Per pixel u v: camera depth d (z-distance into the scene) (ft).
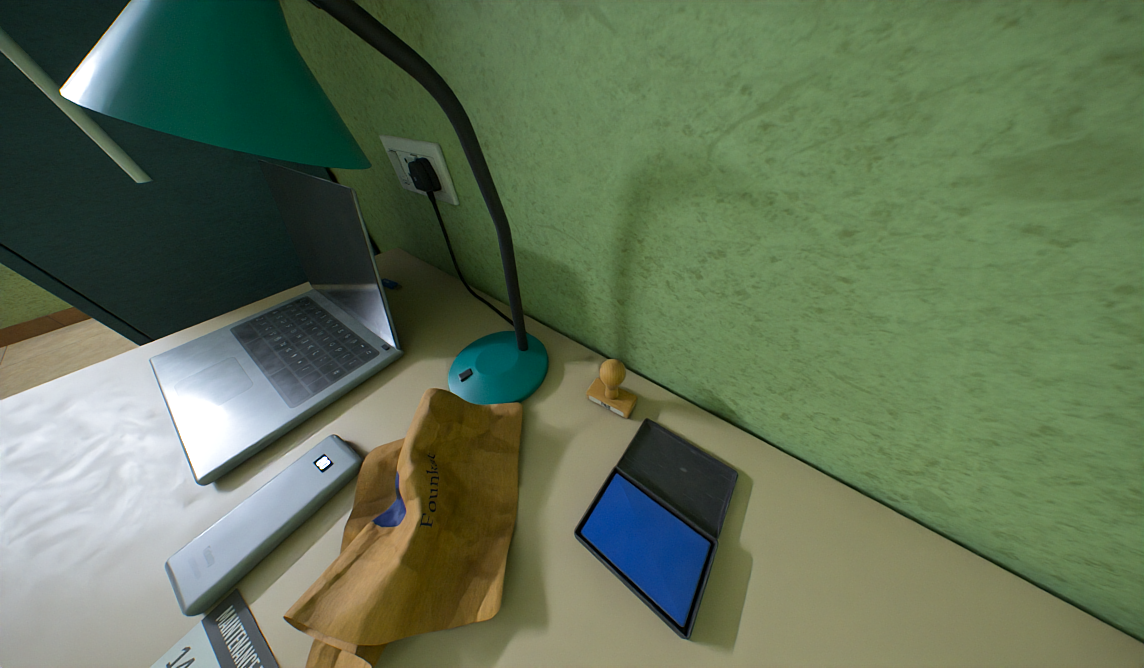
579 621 0.708
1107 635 0.670
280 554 0.823
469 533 0.847
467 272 1.882
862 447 0.859
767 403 0.983
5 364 4.812
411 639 0.692
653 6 0.579
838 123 0.517
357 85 1.405
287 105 0.494
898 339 0.649
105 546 0.848
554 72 0.778
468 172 1.263
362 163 0.626
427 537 0.745
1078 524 0.642
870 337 0.680
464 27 0.866
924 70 0.434
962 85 0.422
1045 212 0.440
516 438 1.038
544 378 1.267
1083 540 0.653
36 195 1.479
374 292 1.229
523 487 0.942
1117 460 0.546
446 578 0.771
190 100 0.421
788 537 0.825
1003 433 0.630
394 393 1.239
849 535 0.825
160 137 1.691
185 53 0.418
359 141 1.746
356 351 1.366
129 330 1.863
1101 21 0.343
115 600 0.758
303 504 0.874
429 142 1.282
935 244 0.530
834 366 0.772
